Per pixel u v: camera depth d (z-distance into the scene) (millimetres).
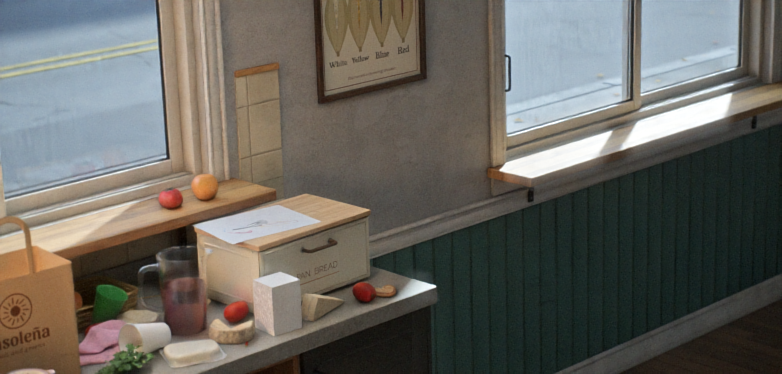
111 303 4093
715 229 6483
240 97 4642
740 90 6475
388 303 4296
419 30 5115
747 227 6642
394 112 5105
